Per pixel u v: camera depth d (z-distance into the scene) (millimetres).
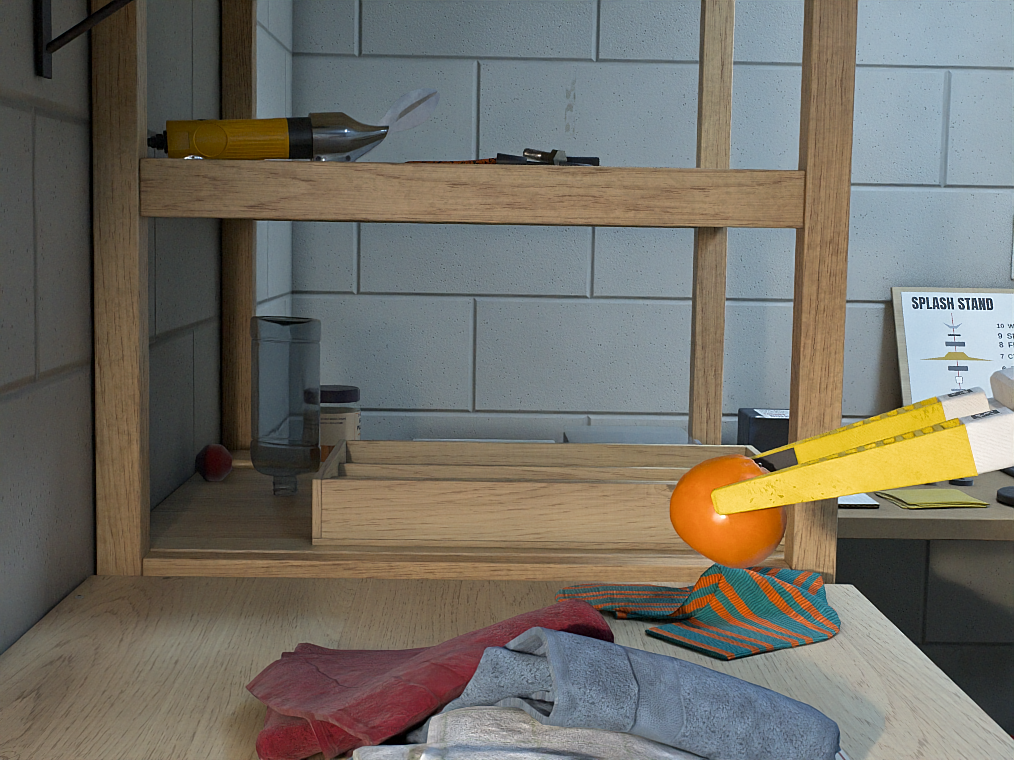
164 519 1464
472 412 2656
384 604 1190
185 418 1693
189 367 1712
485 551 1344
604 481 1441
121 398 1279
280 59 2437
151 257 1505
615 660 734
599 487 1357
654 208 1276
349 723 775
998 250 2646
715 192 1276
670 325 2647
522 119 2606
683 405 2662
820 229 1277
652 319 2646
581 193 1274
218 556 1310
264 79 2263
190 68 1690
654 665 742
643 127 2612
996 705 2729
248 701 942
